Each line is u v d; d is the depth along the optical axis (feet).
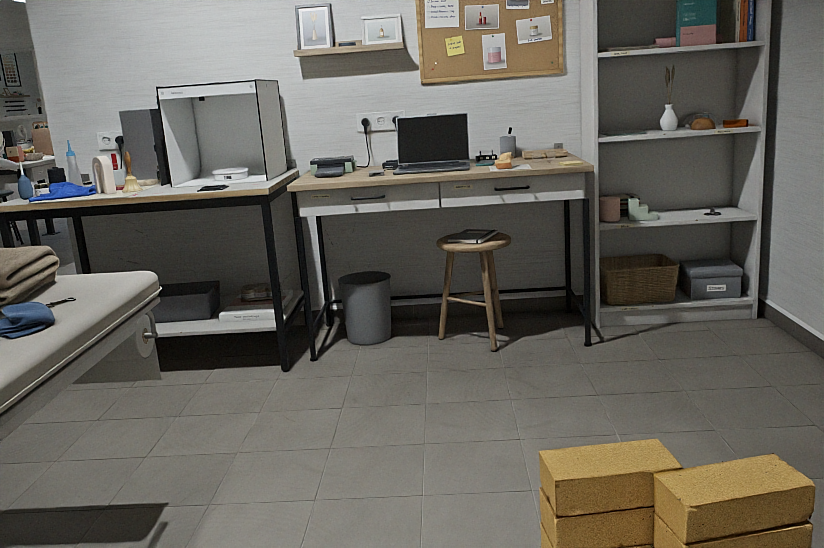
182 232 11.547
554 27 10.549
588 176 10.522
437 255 11.482
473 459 7.205
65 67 10.986
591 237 10.572
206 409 8.837
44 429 8.615
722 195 11.020
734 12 9.869
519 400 8.449
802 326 9.459
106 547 6.206
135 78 10.987
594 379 8.872
